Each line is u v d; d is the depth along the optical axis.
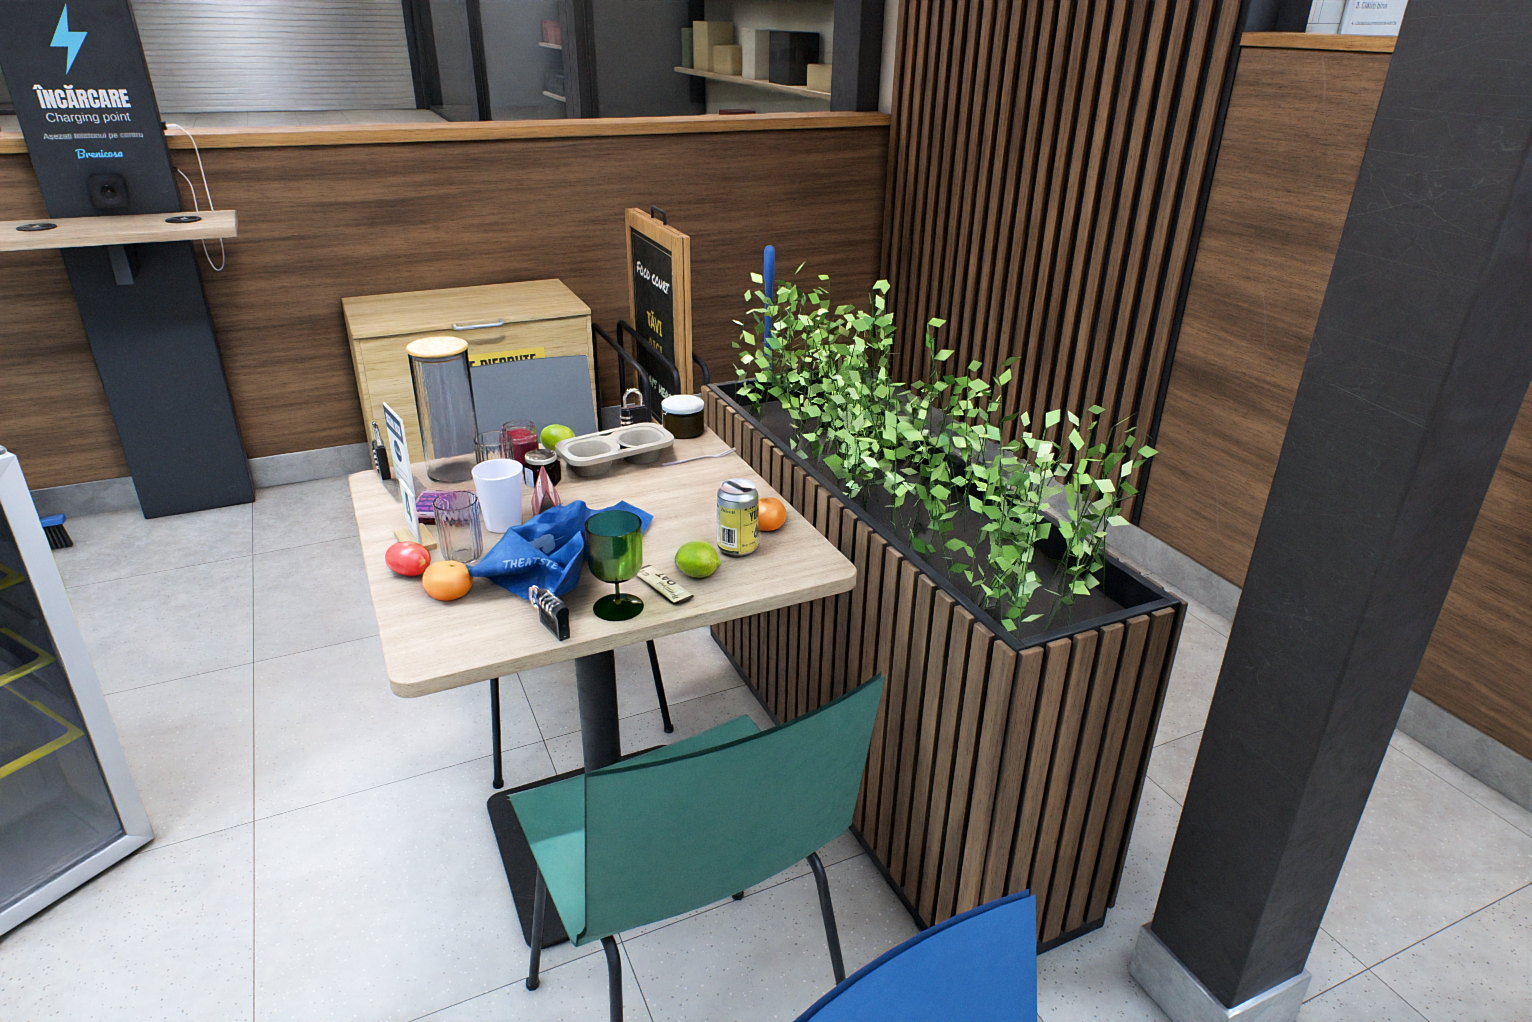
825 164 3.816
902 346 4.056
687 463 1.888
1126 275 2.864
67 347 3.007
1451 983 1.755
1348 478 1.210
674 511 1.709
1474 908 1.901
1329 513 1.242
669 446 1.959
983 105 3.321
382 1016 1.659
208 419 3.145
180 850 1.972
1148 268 2.785
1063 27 2.916
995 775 1.493
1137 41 2.681
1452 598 2.202
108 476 3.202
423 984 1.713
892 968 0.850
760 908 1.865
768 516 1.623
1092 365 3.056
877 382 2.042
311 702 2.386
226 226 2.723
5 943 1.780
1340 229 2.281
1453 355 1.076
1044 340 3.261
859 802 1.946
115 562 2.954
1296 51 2.302
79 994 1.691
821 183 3.843
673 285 3.033
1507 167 0.996
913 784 1.738
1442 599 1.296
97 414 3.115
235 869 1.931
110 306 2.906
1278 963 1.570
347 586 2.854
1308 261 2.366
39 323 2.952
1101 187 2.913
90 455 3.155
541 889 1.576
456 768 2.189
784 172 3.758
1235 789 1.465
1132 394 2.926
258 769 2.179
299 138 3.018
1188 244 2.659
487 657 1.322
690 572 1.491
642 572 1.508
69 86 2.659
